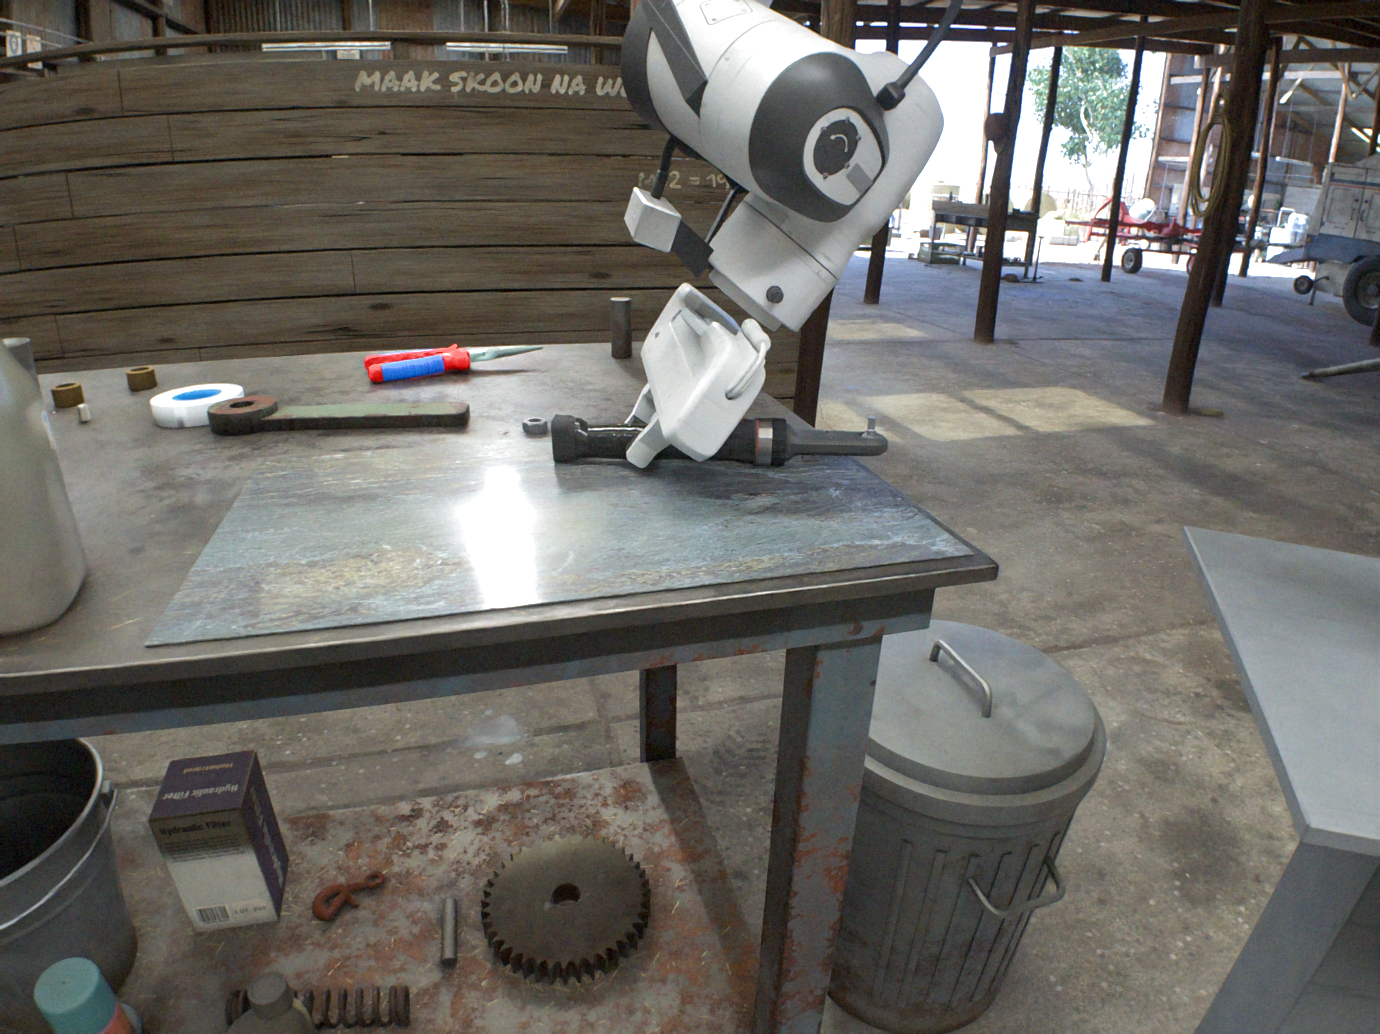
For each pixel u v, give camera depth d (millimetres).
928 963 953
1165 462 3334
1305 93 18631
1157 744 1604
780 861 619
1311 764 336
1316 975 453
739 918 958
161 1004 792
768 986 681
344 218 2594
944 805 822
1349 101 18041
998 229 5402
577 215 2807
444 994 844
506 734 1595
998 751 857
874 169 465
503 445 637
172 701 388
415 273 2732
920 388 4390
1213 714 1697
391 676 418
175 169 2378
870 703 544
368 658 376
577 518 506
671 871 1023
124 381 824
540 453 621
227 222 2490
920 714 916
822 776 559
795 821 577
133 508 505
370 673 414
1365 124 18944
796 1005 670
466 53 10532
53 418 696
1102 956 1136
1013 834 837
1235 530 2668
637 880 972
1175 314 7803
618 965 888
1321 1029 466
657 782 1176
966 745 866
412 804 1115
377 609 395
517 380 843
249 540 463
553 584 424
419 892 973
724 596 421
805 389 3308
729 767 1525
